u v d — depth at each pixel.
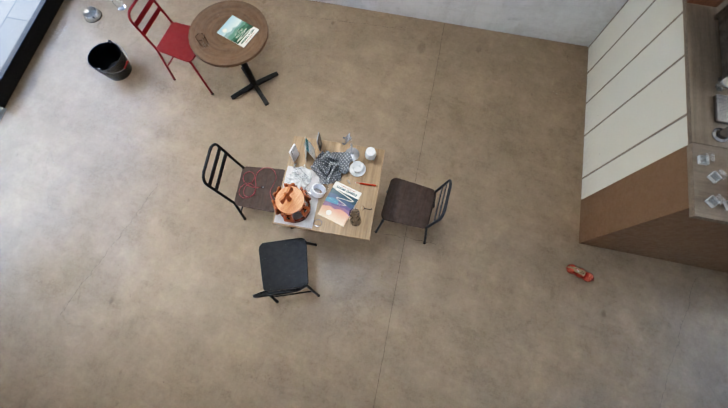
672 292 3.062
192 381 2.884
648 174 2.482
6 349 2.956
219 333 2.984
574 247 3.172
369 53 3.741
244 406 2.833
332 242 3.192
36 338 2.979
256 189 2.855
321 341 2.964
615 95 3.079
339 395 2.852
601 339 2.960
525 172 3.369
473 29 3.819
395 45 3.767
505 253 3.159
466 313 3.021
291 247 2.726
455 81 3.644
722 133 2.137
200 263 3.145
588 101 3.519
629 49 3.011
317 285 3.089
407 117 3.533
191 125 3.517
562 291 3.068
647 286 3.077
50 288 3.090
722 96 2.220
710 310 3.020
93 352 2.947
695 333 2.971
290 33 3.814
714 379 2.874
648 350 2.936
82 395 2.859
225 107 3.571
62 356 2.939
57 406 2.838
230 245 3.188
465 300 3.050
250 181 2.874
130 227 3.236
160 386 2.875
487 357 2.926
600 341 2.956
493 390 2.858
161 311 3.034
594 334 2.971
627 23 3.119
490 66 3.691
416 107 3.563
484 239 3.194
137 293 3.076
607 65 3.307
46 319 3.020
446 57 3.724
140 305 3.049
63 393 2.863
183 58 3.198
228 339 2.971
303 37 3.799
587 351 2.935
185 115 3.548
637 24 2.969
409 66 3.695
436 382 2.876
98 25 3.851
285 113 3.550
